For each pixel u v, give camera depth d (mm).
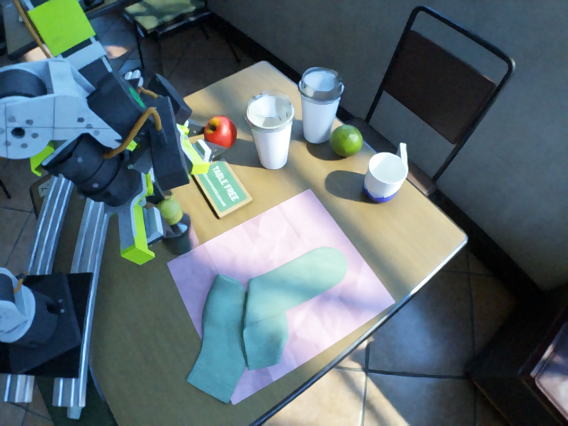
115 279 566
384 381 1099
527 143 874
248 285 552
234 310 532
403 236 601
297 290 551
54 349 443
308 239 602
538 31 663
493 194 1099
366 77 1328
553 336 758
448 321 1198
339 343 508
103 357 496
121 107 264
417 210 629
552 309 888
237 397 468
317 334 516
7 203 1519
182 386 476
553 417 696
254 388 475
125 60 2121
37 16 342
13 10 1262
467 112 805
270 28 1702
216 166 678
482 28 790
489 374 894
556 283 1023
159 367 490
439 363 1120
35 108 207
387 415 1039
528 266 1112
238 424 448
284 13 1517
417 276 561
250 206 640
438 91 848
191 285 560
